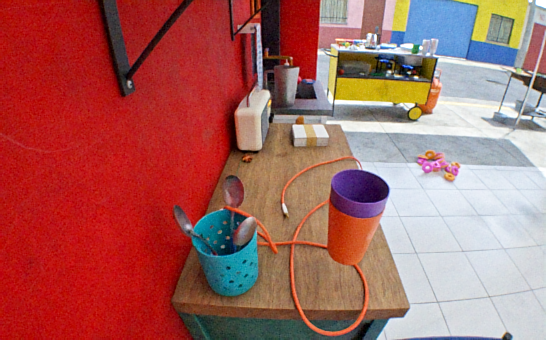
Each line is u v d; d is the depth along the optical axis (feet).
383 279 1.471
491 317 3.657
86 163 0.755
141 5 0.985
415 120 11.213
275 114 4.280
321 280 1.478
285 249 1.679
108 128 0.858
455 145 9.133
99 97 0.799
